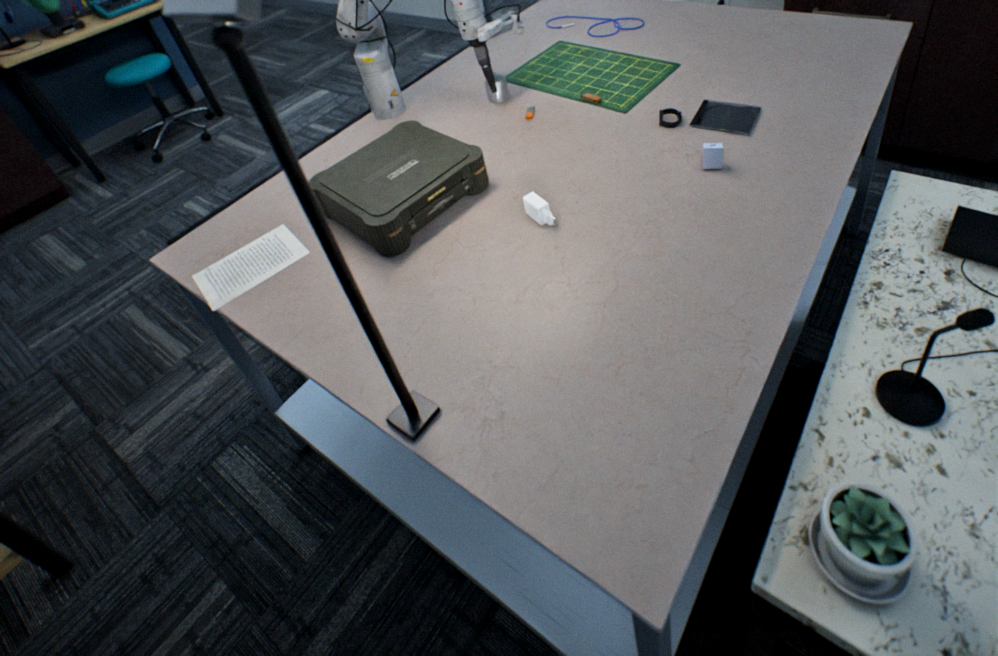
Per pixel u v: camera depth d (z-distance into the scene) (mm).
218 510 1668
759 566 744
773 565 743
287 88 4014
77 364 2212
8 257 2860
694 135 1381
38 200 3142
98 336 2318
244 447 1819
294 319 1092
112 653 1421
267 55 4592
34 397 2113
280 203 1412
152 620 1466
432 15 4425
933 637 666
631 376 889
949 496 776
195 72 3599
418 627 1366
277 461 1763
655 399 852
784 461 1543
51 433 1973
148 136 3731
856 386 918
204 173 3241
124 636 1447
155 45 3726
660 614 643
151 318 2356
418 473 1433
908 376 903
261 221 1363
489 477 796
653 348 923
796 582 725
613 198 1239
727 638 1265
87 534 1671
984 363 917
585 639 1117
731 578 1351
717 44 1746
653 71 1664
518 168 1381
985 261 1063
